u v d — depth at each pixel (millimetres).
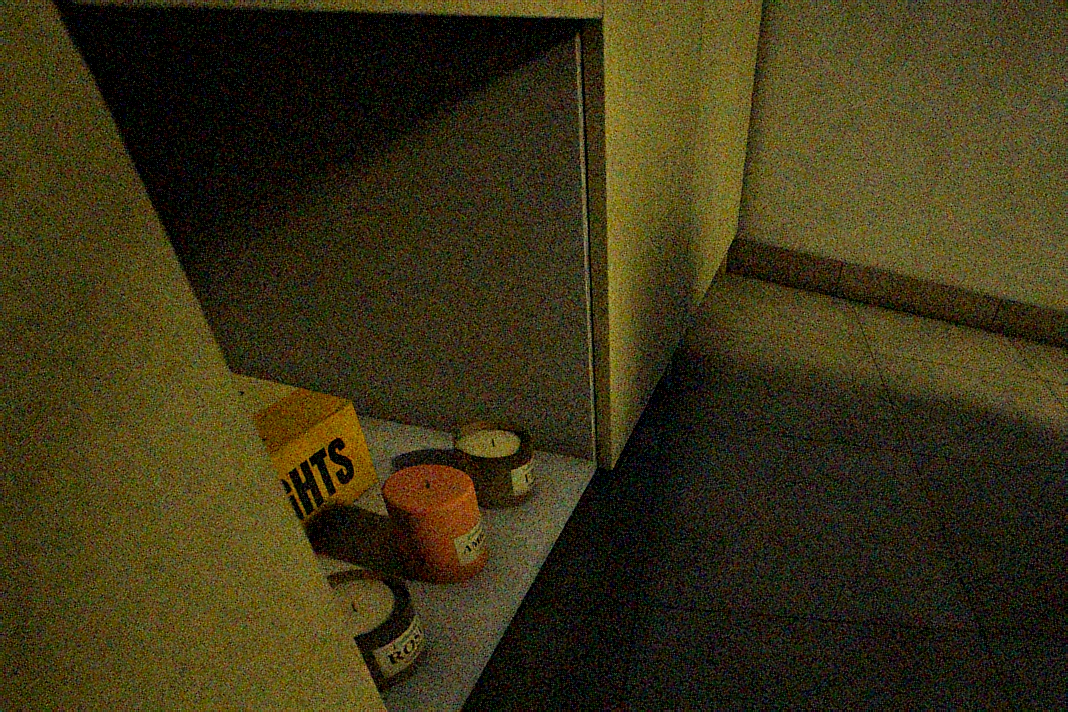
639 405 824
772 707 660
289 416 531
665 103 679
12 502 151
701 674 674
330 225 567
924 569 885
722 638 718
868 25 1325
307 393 560
